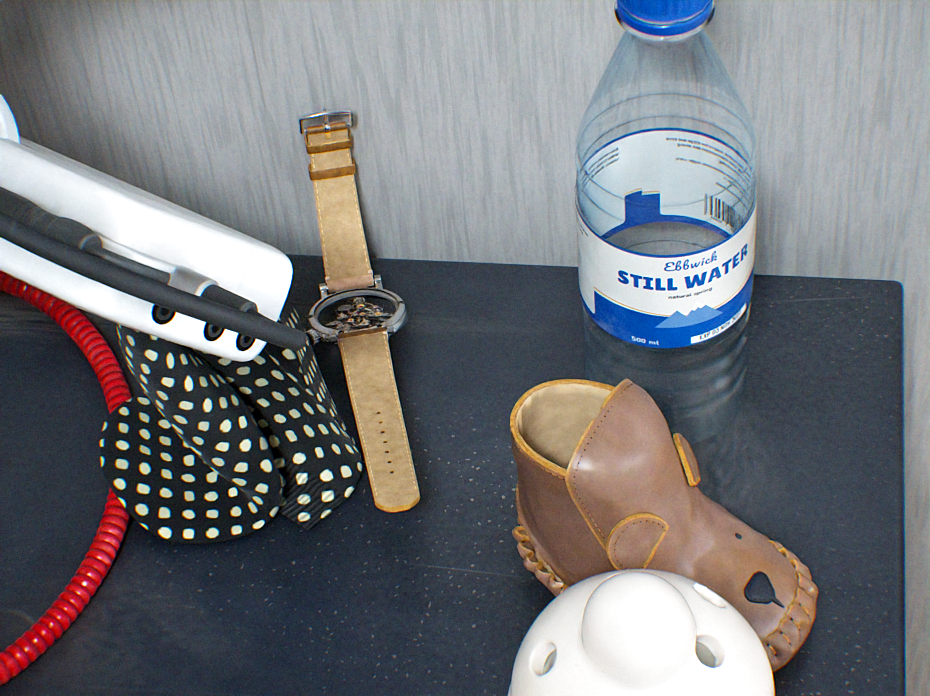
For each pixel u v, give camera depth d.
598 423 0.737
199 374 0.790
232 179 0.928
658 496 0.744
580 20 0.838
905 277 0.922
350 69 0.872
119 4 0.861
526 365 0.880
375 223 0.937
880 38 0.826
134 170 0.931
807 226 0.906
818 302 0.891
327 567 0.820
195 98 0.895
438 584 0.811
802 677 0.774
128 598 0.817
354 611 0.806
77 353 0.901
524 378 0.875
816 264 0.923
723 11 0.826
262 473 0.816
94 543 0.821
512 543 0.821
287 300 0.814
